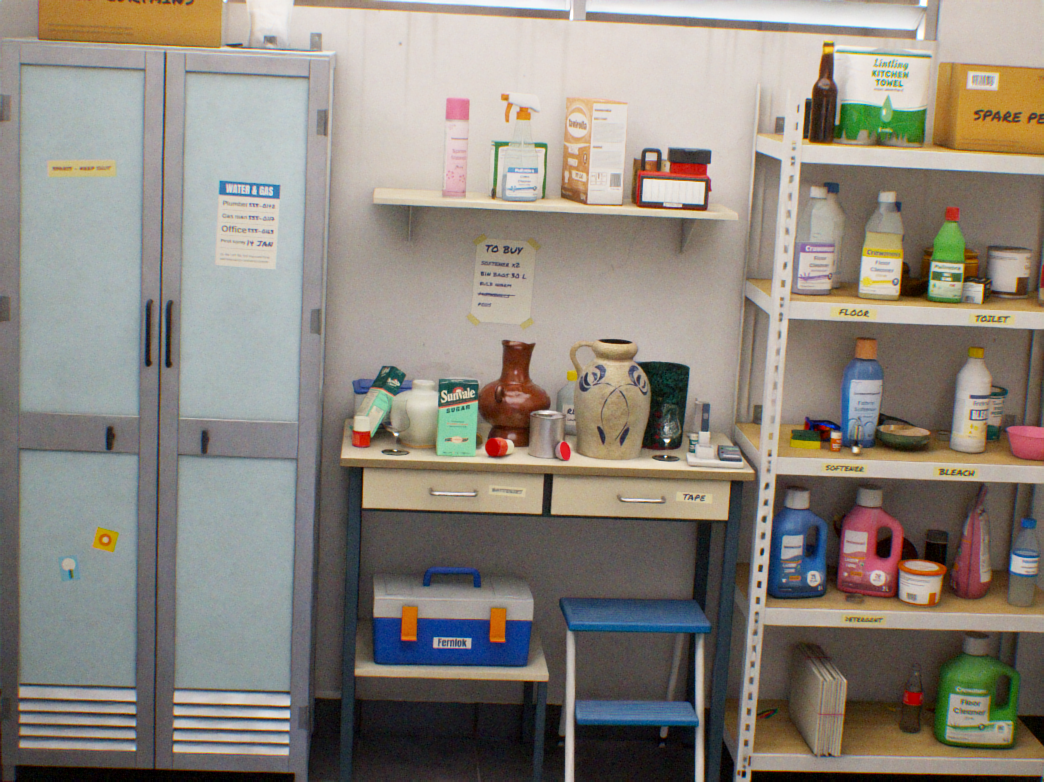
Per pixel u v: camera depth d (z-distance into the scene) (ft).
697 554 15.751
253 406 13.999
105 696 14.348
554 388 15.563
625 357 14.398
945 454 14.803
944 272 14.456
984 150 14.269
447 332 15.414
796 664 15.517
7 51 13.359
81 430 13.923
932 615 14.731
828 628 16.126
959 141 14.257
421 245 15.262
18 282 13.683
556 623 15.958
